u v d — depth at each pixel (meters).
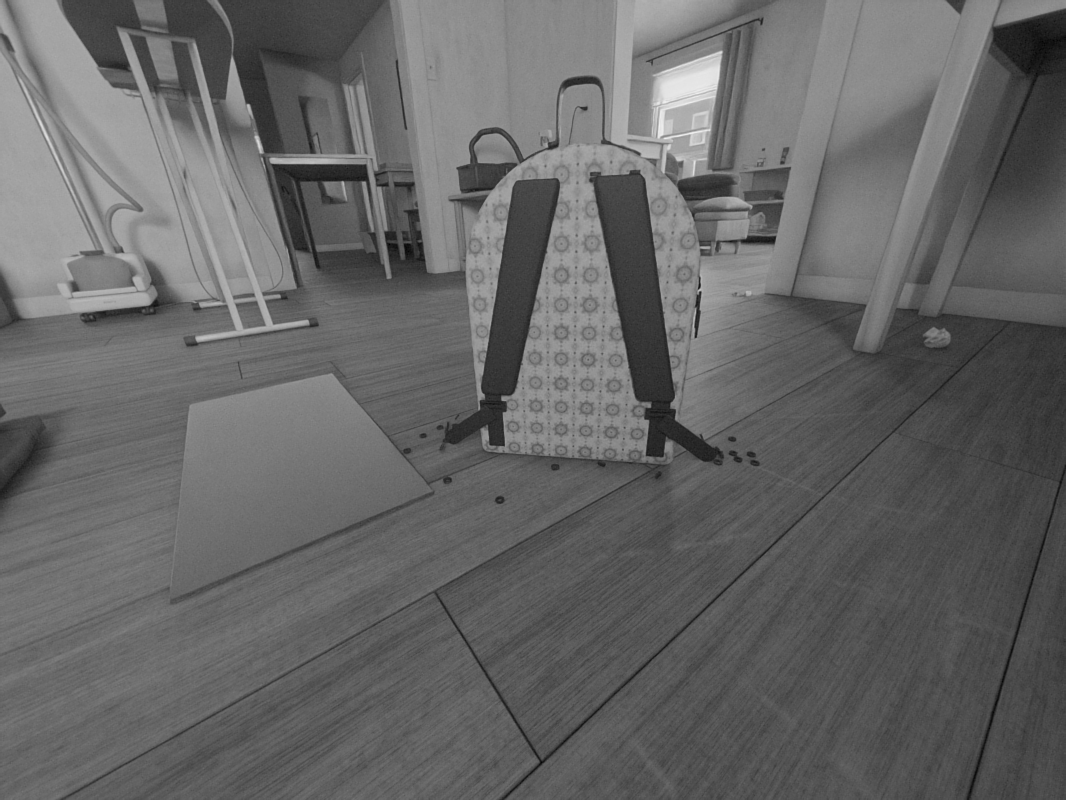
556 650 0.353
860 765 0.273
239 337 1.400
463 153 2.764
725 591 0.401
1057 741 0.282
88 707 0.323
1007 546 0.441
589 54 2.211
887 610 0.377
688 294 0.489
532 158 0.462
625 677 0.330
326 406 0.828
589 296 0.512
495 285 0.528
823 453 0.620
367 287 2.392
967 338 1.116
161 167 1.951
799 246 1.653
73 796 0.272
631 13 2.070
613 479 0.577
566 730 0.297
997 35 0.829
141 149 1.894
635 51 5.232
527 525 0.497
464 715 0.309
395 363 1.085
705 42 4.724
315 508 0.531
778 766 0.274
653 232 0.468
